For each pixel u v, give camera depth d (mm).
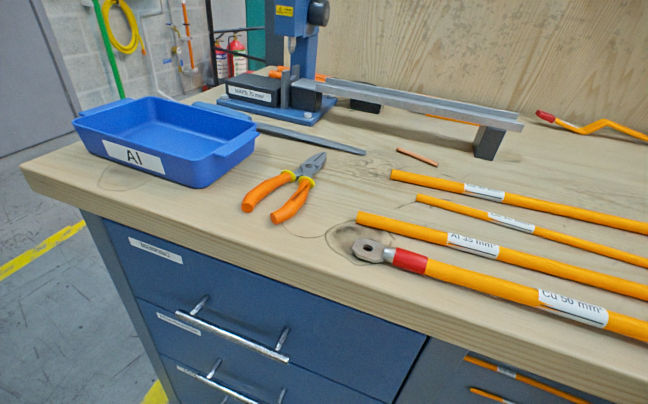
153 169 369
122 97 2429
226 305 438
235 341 391
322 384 466
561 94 699
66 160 389
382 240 322
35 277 1241
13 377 947
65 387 938
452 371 343
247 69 3362
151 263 448
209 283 422
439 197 400
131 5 2415
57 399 912
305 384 485
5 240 1381
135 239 427
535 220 378
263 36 3442
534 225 369
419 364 357
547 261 300
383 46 771
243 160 431
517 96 730
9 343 1027
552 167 505
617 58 635
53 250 1360
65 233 1447
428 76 772
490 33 685
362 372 409
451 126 618
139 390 950
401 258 283
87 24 2153
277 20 503
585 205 417
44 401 905
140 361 1019
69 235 1440
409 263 281
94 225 446
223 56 3132
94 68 2277
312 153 467
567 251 335
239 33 3180
